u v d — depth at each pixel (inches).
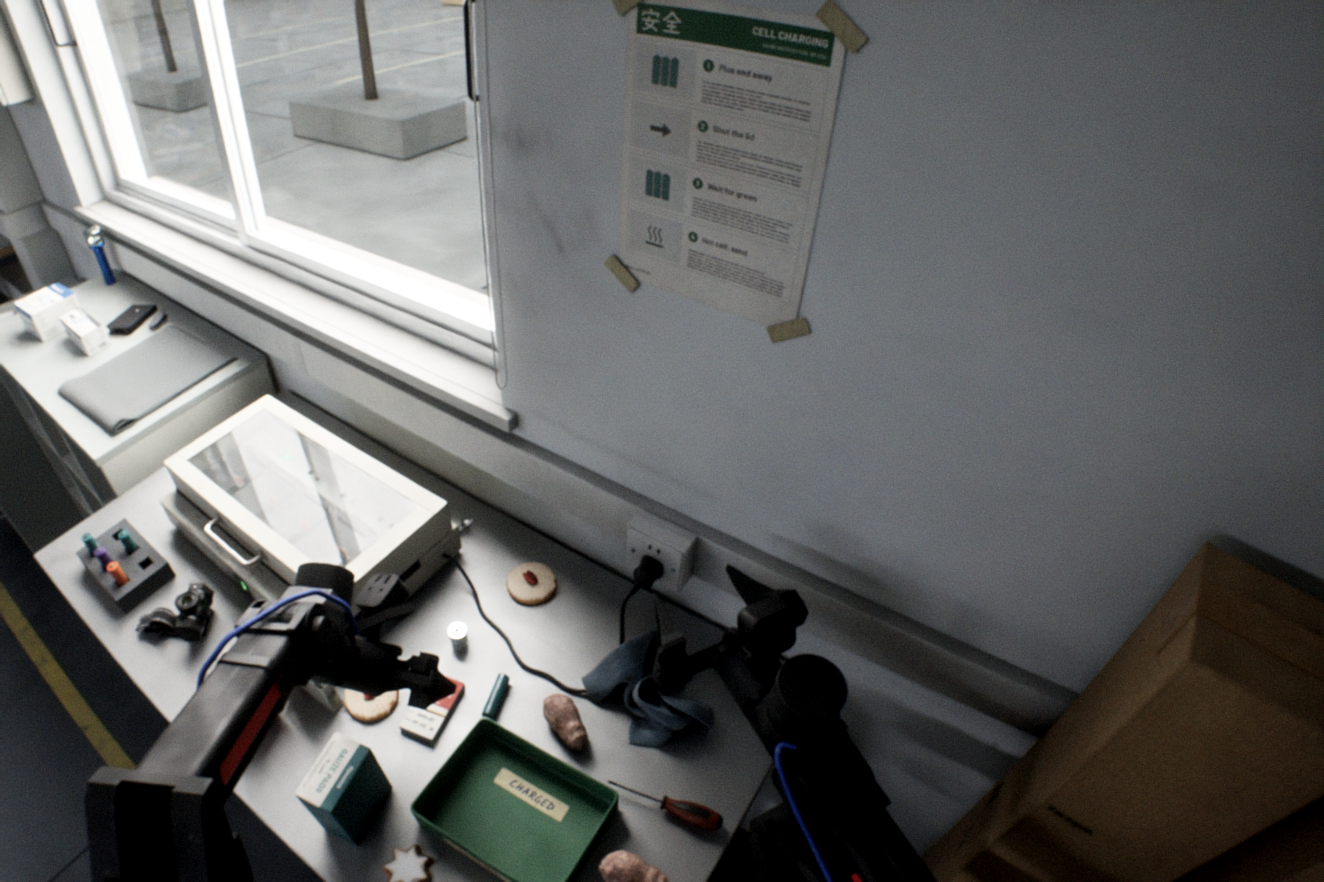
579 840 29.71
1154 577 24.04
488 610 39.53
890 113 20.88
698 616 40.94
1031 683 29.31
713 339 29.61
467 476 46.31
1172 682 17.38
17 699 59.97
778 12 20.77
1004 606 28.75
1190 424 20.55
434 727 33.16
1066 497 24.56
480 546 43.18
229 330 55.97
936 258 22.70
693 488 35.22
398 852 28.20
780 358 28.34
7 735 56.94
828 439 29.21
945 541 28.70
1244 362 18.60
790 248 25.39
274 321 49.02
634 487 37.62
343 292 47.48
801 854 24.98
